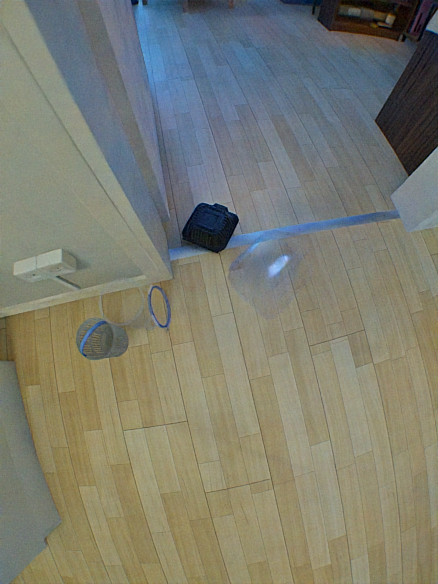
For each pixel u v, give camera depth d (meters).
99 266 0.637
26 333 0.780
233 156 0.953
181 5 1.403
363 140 0.990
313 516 0.625
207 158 0.951
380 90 1.106
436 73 0.608
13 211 0.348
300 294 0.810
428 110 0.716
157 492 0.654
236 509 0.639
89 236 0.490
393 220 0.882
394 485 0.637
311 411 0.716
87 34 0.265
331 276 0.825
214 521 0.628
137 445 0.693
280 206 0.893
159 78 1.106
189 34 1.244
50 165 0.292
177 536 0.613
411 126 0.829
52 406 0.719
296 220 0.878
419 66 0.661
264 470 0.672
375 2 1.152
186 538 0.611
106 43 0.292
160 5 1.416
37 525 0.514
